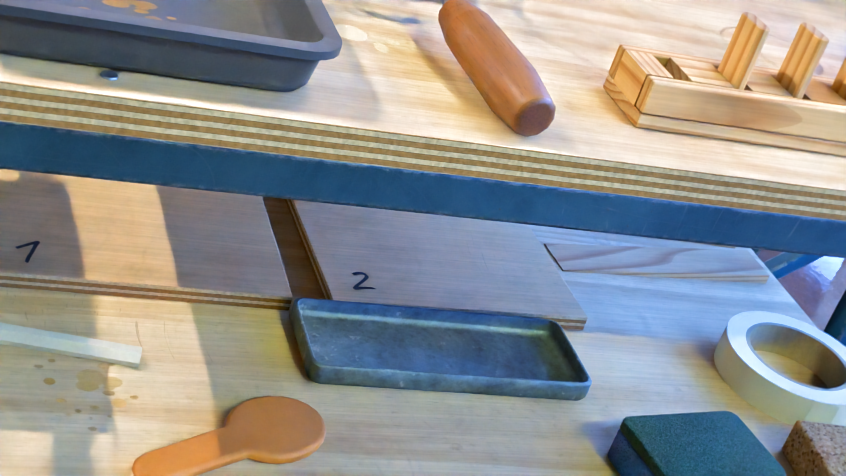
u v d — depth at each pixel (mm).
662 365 998
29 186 940
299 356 880
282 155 589
